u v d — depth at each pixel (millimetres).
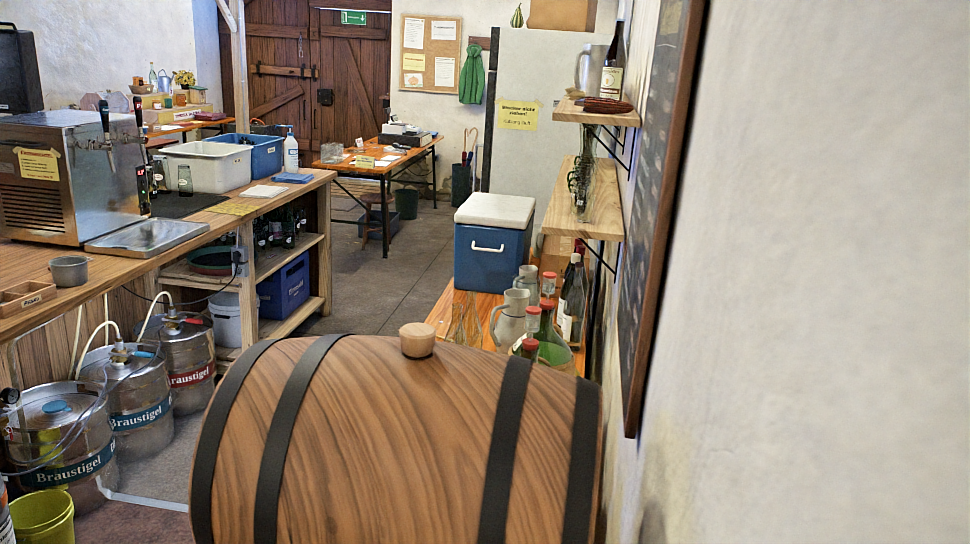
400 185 7753
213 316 3589
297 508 793
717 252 682
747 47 644
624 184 2404
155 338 3173
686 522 692
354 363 876
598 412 849
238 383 875
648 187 1200
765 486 455
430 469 781
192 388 3187
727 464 554
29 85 3750
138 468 2818
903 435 282
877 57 348
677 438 796
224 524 829
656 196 1053
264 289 3949
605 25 6861
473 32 7094
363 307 4611
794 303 435
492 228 2747
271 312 3990
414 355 880
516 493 774
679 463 769
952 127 269
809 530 371
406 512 773
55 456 2294
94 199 2521
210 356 3250
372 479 781
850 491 326
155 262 2478
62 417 2500
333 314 4466
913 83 305
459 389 841
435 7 7077
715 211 718
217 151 3714
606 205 2306
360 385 843
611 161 3201
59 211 2439
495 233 2749
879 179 330
